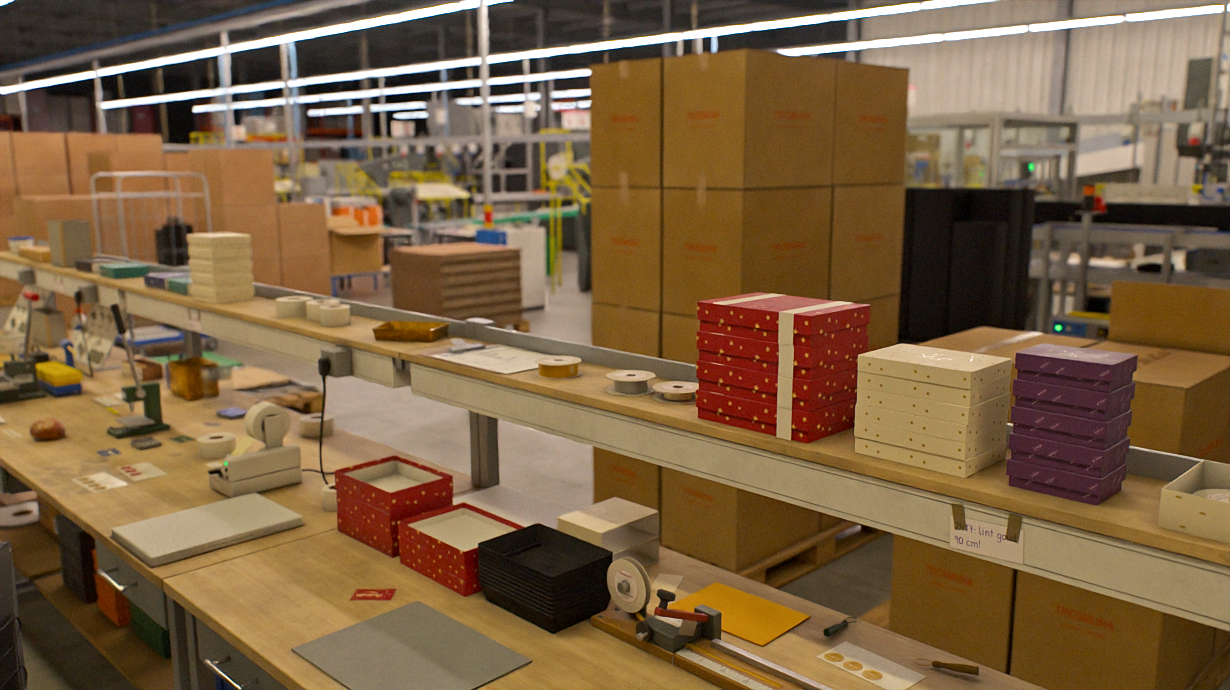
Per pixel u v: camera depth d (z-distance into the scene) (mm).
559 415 2093
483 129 12686
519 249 10268
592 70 4211
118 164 11321
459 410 7221
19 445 3181
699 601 2019
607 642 1857
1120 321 3384
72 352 4060
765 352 1705
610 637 1877
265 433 2726
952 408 1488
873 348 4545
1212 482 1400
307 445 3161
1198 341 3224
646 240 4120
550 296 13333
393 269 10235
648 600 1873
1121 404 1383
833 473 1614
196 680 2169
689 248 3954
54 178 12880
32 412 3601
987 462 1540
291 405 7329
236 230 10501
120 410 3623
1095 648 2984
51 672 3543
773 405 1710
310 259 11140
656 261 4094
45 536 4236
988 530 1434
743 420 1765
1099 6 18277
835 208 4170
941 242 5593
